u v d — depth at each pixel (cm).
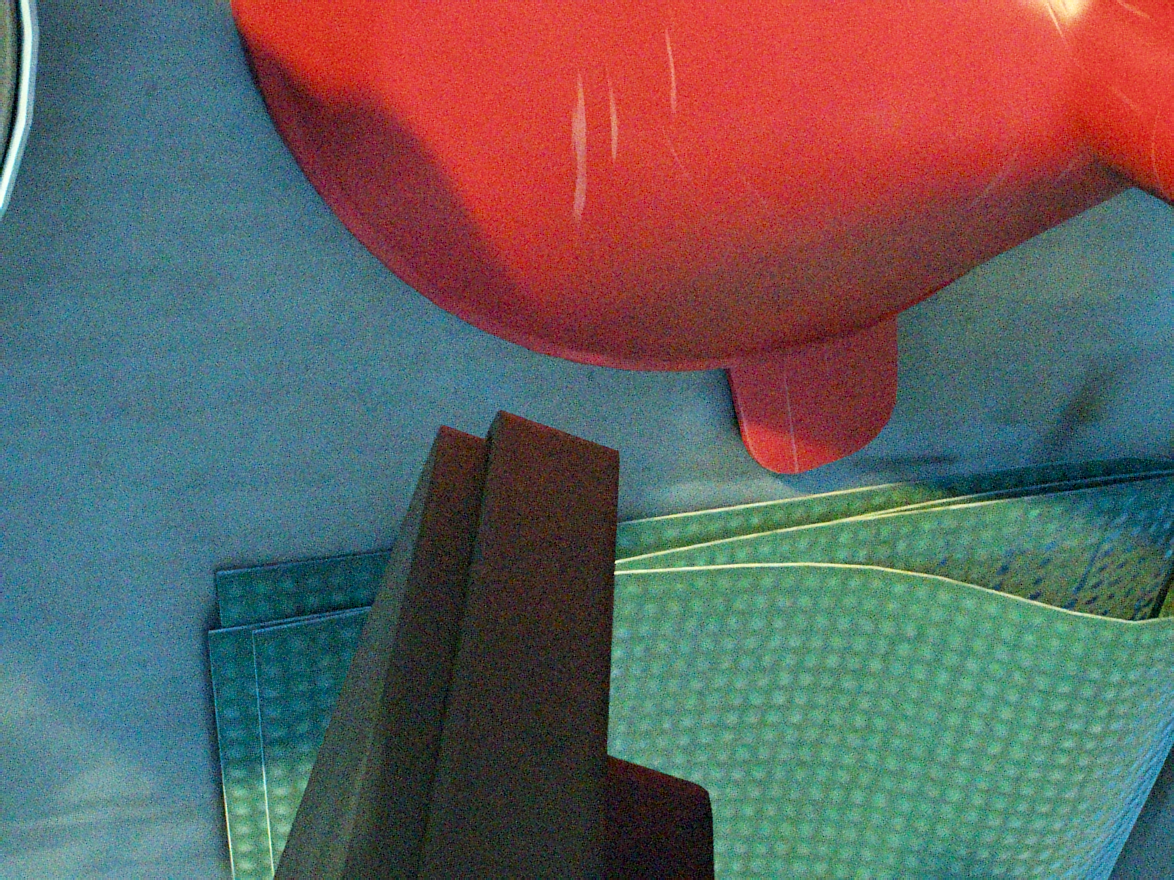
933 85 15.8
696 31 16.7
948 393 26.2
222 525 22.8
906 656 26.9
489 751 6.1
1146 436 28.2
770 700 27.0
